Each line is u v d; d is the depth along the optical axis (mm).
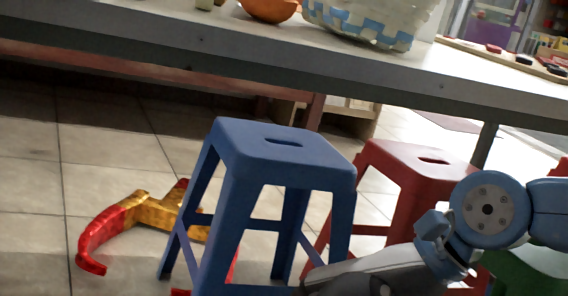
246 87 2502
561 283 958
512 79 822
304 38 643
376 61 620
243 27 596
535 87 794
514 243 557
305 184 1200
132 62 2296
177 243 1503
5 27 557
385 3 691
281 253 1612
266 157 1172
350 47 676
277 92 2561
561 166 1713
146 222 1728
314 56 592
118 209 1629
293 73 680
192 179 1409
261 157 1162
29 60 2818
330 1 713
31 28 565
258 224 1549
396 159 1411
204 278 1183
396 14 700
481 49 1195
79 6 498
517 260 998
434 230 509
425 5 704
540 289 958
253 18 711
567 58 1408
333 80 702
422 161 1453
